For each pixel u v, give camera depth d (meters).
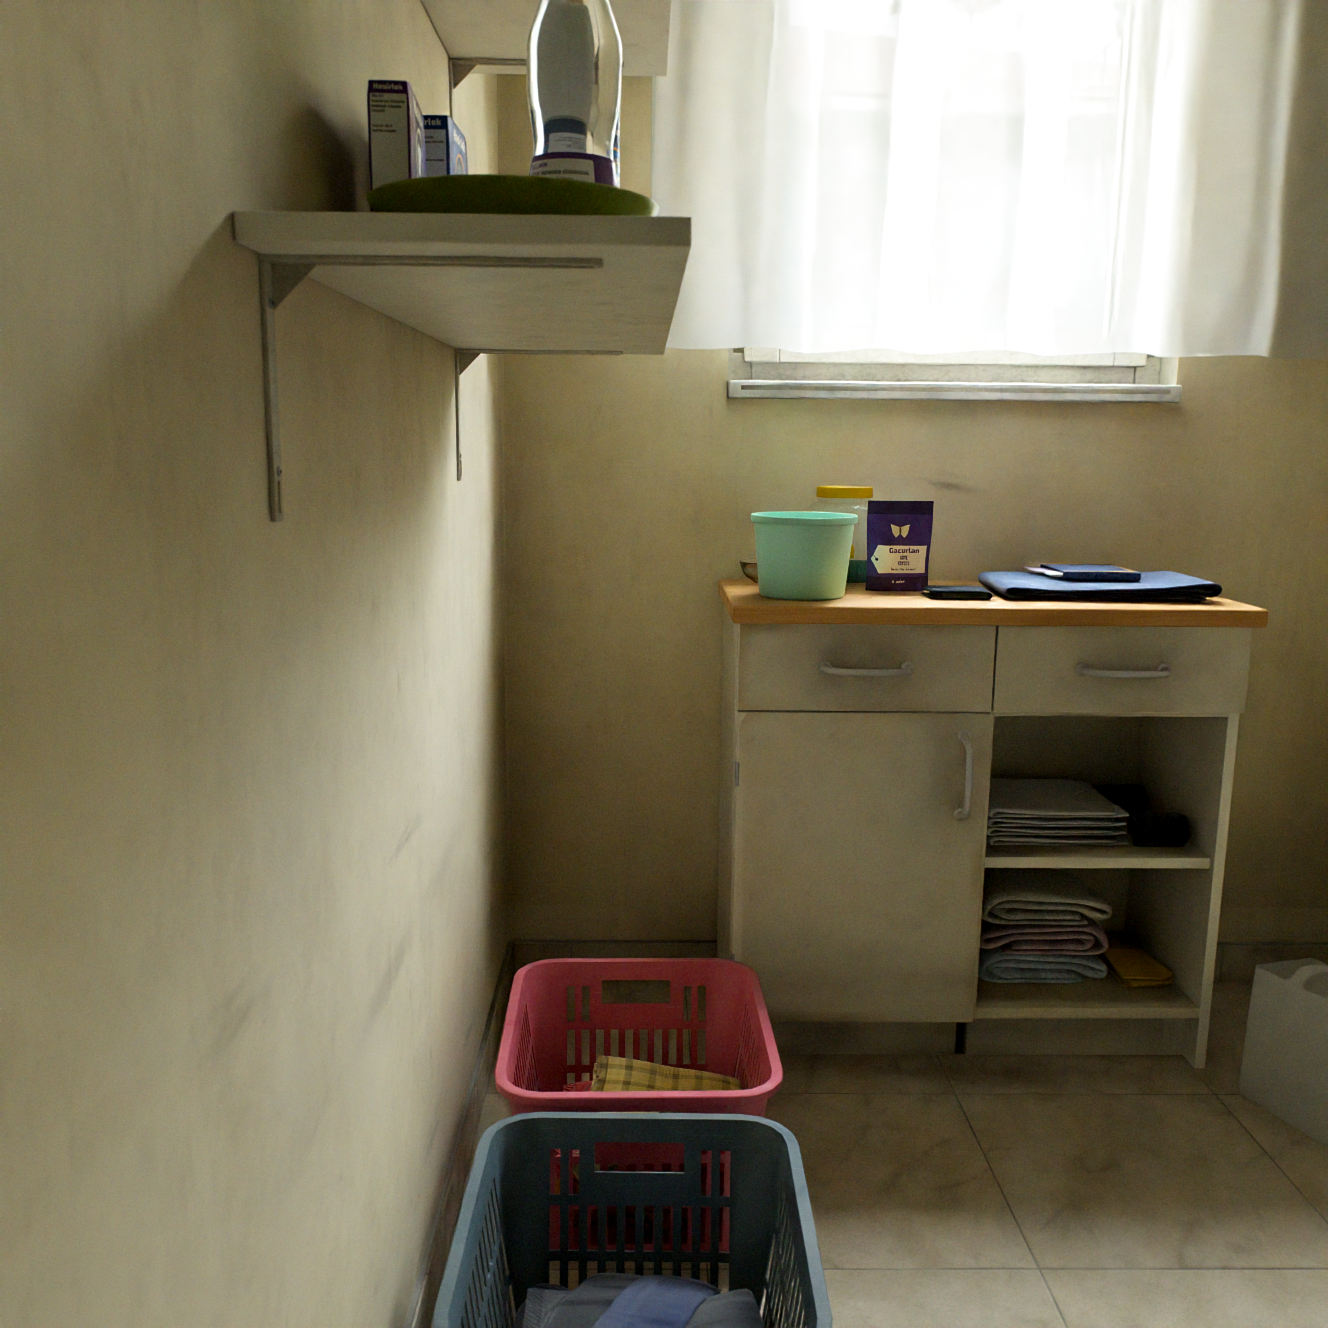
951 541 2.214
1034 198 1.986
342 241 0.743
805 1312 1.150
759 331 2.188
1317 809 2.317
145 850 0.618
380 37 1.153
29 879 0.501
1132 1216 1.647
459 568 1.678
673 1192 1.421
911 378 2.229
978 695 1.898
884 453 2.183
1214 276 2.068
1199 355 2.094
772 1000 1.985
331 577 0.986
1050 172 2.021
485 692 1.968
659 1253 1.425
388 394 1.201
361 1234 1.110
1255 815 2.317
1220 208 2.051
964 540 2.214
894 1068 2.030
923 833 1.937
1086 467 2.193
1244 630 1.885
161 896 0.640
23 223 0.492
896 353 2.199
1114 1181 1.725
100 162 0.562
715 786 2.291
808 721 1.901
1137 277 2.003
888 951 1.973
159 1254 0.640
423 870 1.415
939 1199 1.680
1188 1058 2.061
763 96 1.937
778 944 1.968
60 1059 0.529
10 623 0.484
